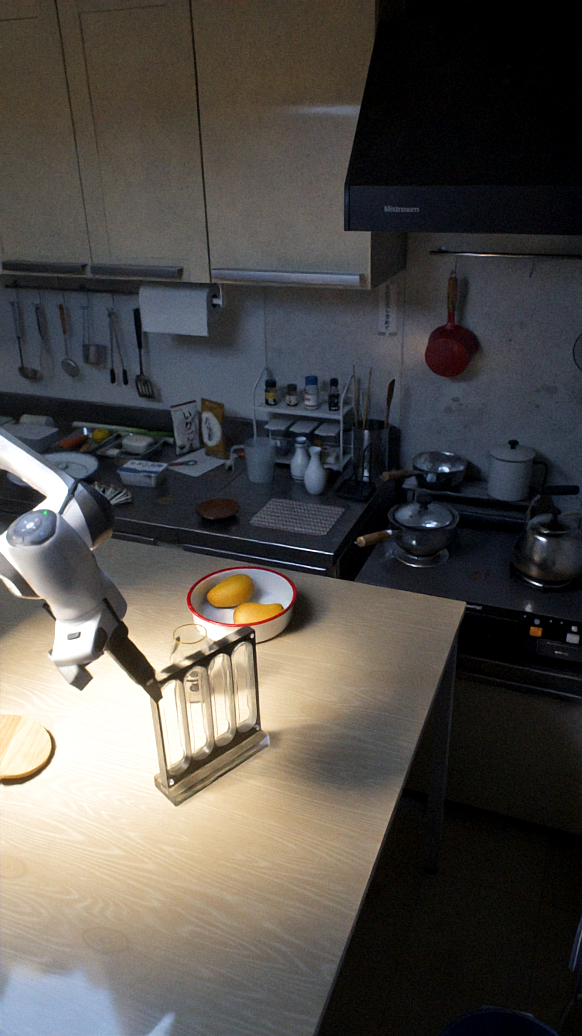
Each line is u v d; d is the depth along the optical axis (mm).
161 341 2625
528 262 2093
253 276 1999
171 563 1933
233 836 1180
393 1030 1737
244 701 1459
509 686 1924
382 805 1227
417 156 1566
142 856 1152
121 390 2775
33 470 1100
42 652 1614
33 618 1729
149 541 2161
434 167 1549
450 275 2120
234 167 1930
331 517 2142
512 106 1521
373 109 1619
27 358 2872
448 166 1540
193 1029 928
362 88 1745
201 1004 954
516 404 2270
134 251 2140
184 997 963
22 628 1695
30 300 2754
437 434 2401
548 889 2046
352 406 2431
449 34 1596
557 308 2115
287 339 2452
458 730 2087
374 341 2348
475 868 2110
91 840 1181
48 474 1100
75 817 1221
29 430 2693
